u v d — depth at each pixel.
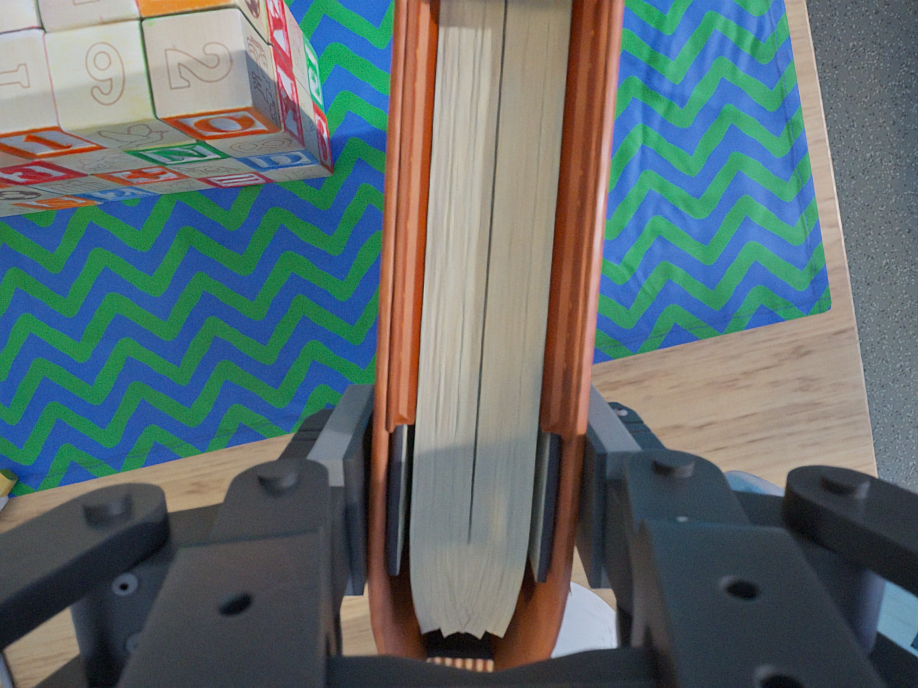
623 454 0.079
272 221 0.297
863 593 0.062
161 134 0.191
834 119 1.023
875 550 0.057
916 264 1.055
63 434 0.307
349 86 0.291
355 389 0.108
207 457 0.311
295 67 0.237
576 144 0.086
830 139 1.027
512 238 0.090
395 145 0.080
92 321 0.301
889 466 1.096
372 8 0.287
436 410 0.093
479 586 0.097
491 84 0.087
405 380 0.089
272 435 0.310
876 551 0.057
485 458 0.094
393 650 0.093
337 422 0.092
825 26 1.005
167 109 0.174
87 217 0.295
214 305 0.301
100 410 0.306
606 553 0.081
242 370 0.305
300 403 0.308
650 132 0.297
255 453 0.311
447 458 0.094
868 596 0.063
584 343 0.084
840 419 0.316
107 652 0.063
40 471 0.309
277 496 0.067
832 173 0.302
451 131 0.088
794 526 0.066
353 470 0.079
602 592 0.324
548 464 0.093
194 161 0.232
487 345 0.092
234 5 0.173
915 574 0.054
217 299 0.301
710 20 0.291
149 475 0.311
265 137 0.210
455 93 0.087
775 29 0.292
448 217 0.091
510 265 0.091
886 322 1.065
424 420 0.093
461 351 0.092
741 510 0.062
